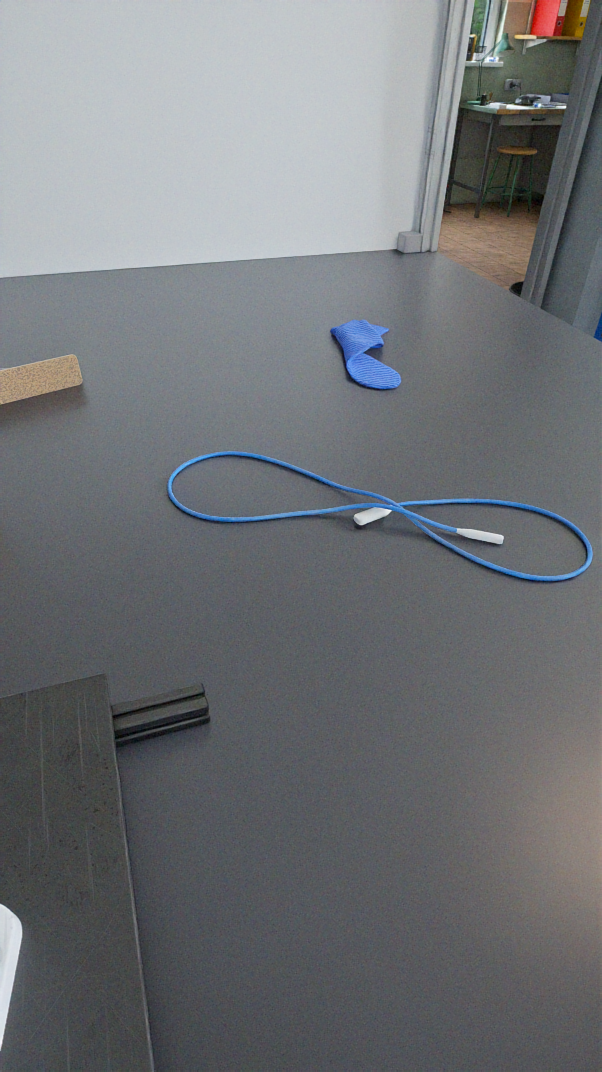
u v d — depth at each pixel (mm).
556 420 764
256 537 575
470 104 4966
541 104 4894
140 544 564
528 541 578
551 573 544
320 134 1184
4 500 612
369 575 537
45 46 984
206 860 350
